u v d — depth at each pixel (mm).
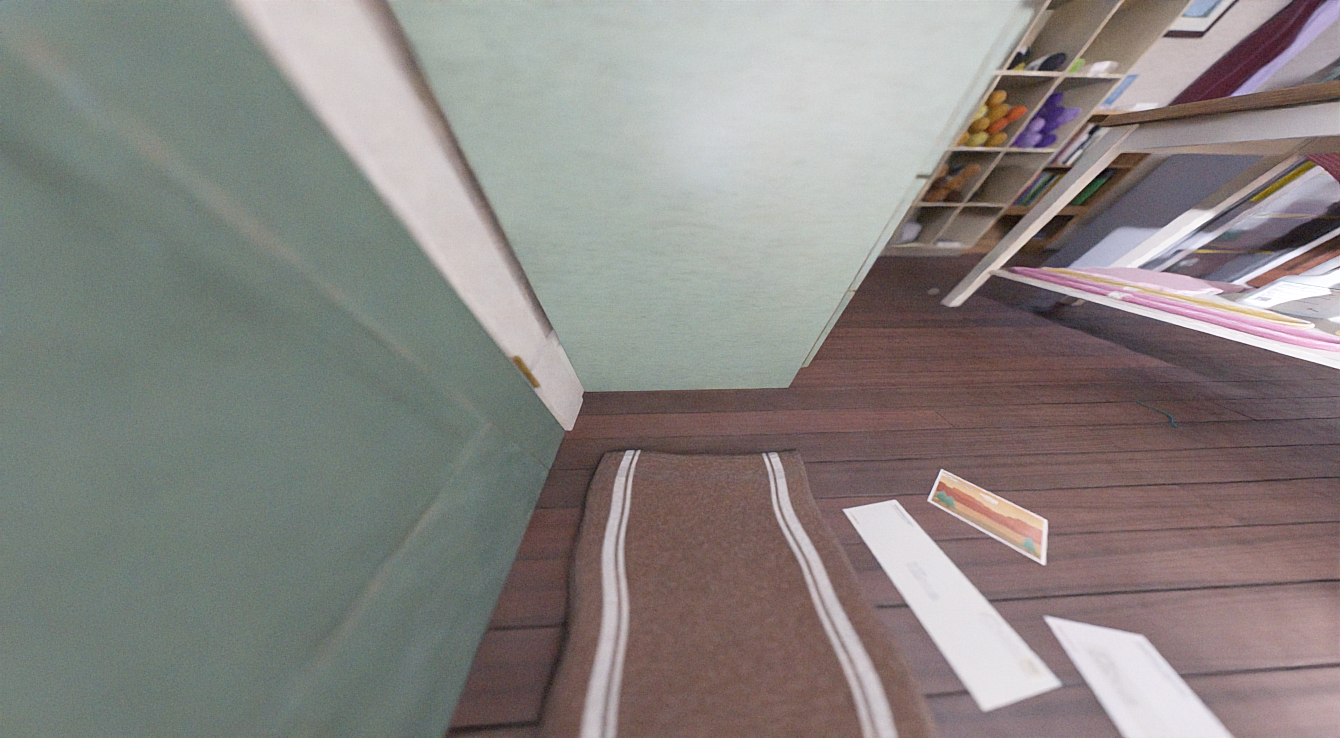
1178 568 386
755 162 318
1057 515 447
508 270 414
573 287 444
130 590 113
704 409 649
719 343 569
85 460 105
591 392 696
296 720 158
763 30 240
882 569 381
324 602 179
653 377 658
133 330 116
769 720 269
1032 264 1932
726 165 319
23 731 94
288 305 167
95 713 106
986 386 736
